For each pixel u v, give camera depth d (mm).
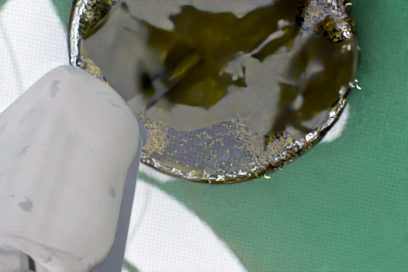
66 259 81
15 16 187
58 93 99
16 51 189
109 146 98
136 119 108
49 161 90
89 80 105
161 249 199
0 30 188
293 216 192
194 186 192
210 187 192
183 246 198
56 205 86
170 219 196
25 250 79
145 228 197
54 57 188
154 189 194
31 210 83
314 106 175
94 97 102
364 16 175
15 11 186
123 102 107
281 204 191
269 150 179
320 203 190
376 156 185
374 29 176
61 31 186
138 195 195
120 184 96
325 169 187
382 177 186
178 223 196
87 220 87
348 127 183
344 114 183
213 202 193
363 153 185
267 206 192
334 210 190
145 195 195
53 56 188
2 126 102
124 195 97
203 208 194
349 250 192
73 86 101
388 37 176
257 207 192
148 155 183
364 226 190
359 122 183
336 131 184
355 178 187
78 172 92
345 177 187
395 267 192
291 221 192
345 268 194
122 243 91
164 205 195
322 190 189
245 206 192
